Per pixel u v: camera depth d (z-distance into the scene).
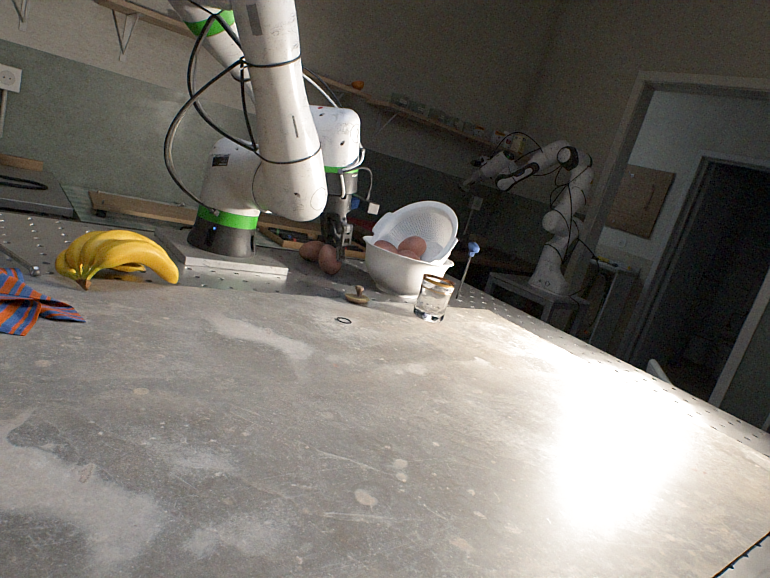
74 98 2.111
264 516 0.454
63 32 2.012
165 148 0.975
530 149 3.567
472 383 0.910
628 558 0.545
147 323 0.763
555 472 0.684
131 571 0.362
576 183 2.583
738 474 0.854
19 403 0.502
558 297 2.588
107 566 0.360
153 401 0.574
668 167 4.887
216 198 1.164
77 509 0.400
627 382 1.210
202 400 0.606
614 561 0.533
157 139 2.347
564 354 1.280
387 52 2.849
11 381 0.532
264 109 0.967
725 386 2.563
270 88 0.936
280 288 1.135
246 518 0.445
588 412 0.936
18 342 0.608
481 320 1.370
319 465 0.550
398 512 0.512
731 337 6.210
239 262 1.171
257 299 1.012
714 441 0.978
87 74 2.108
